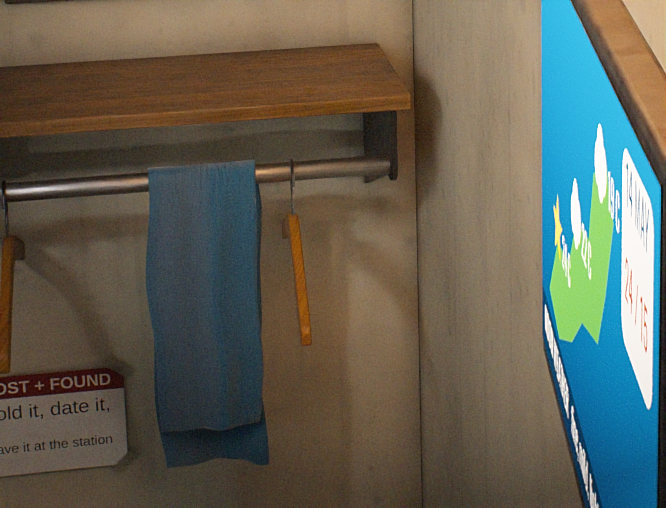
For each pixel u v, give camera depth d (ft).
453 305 8.454
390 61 9.059
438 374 8.935
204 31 8.854
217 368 8.358
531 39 6.688
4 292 7.854
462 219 8.129
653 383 3.038
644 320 3.116
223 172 8.201
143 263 9.049
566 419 4.348
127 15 8.768
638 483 3.234
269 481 9.425
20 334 9.011
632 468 3.302
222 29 8.868
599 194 3.650
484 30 7.456
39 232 8.917
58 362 9.078
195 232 8.234
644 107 3.196
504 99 7.175
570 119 4.105
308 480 9.464
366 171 8.333
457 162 8.163
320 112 8.117
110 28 8.766
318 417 9.398
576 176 4.022
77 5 8.713
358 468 9.502
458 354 8.406
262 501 9.442
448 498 8.870
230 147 9.003
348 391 9.398
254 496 9.427
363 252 9.250
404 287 9.332
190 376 8.365
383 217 9.229
